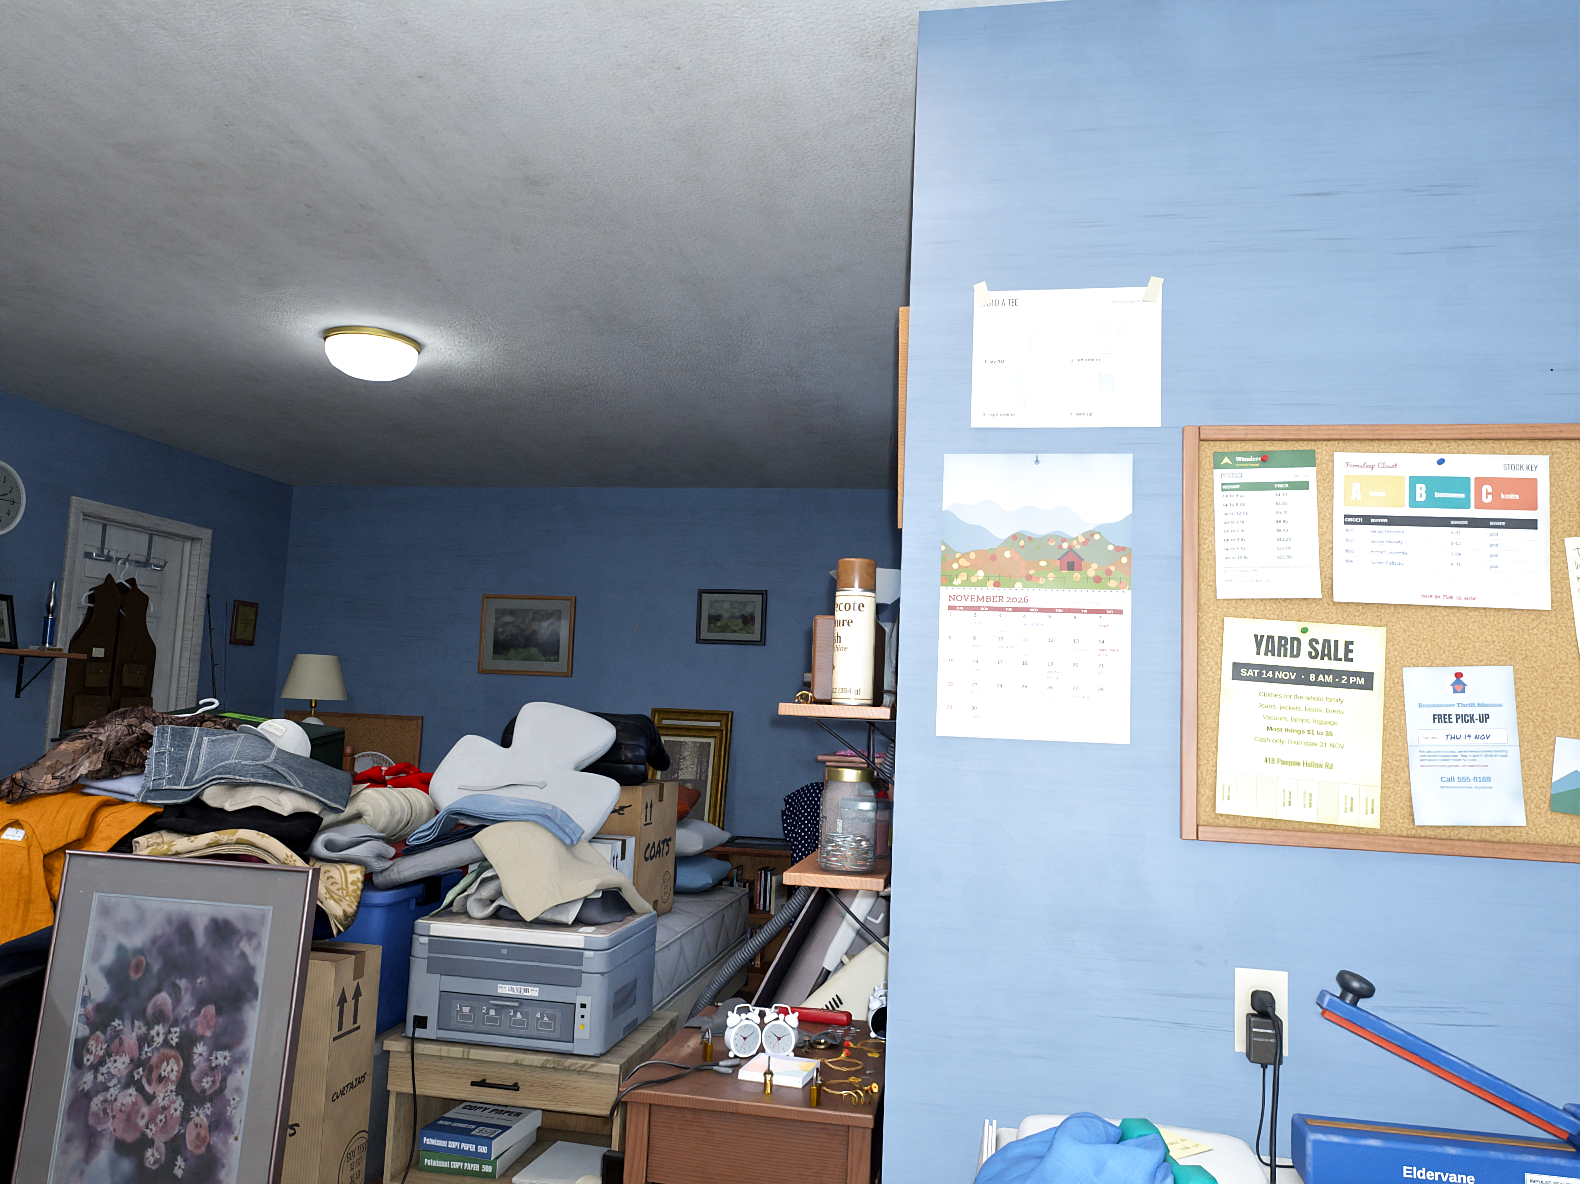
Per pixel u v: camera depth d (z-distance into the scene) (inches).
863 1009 100.50
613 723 151.96
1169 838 65.24
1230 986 63.80
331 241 115.08
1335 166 67.56
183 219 111.20
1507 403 64.39
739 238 110.13
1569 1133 55.31
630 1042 120.22
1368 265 66.61
